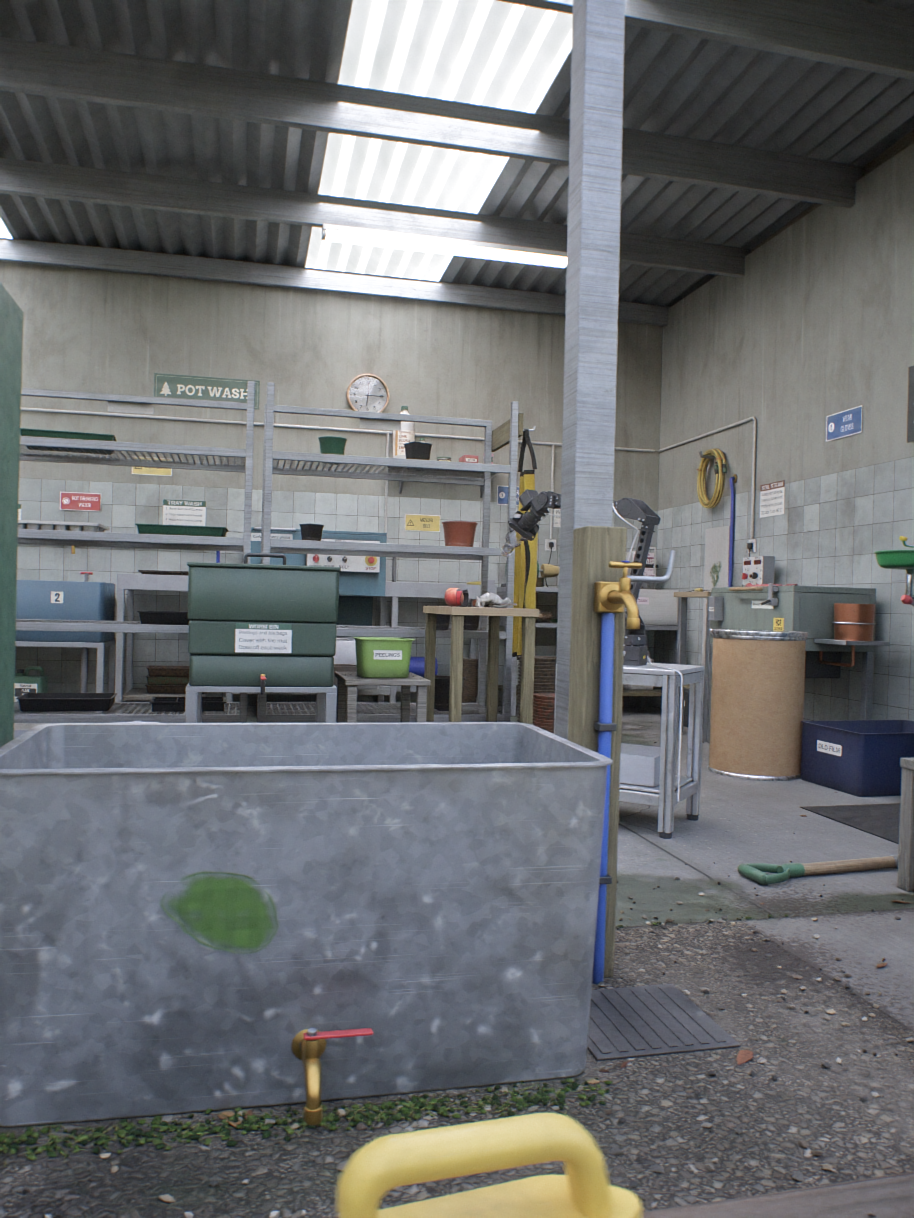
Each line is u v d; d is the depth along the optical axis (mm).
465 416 6688
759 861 2717
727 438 6042
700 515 6381
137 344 6165
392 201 5401
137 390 6171
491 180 5092
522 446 4254
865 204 4704
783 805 3520
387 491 6550
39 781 1233
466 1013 1385
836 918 2218
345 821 1330
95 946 1259
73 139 4691
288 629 3366
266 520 3856
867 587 4643
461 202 5411
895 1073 1463
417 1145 427
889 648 4473
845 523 4827
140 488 6187
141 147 4837
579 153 1969
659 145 4530
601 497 1971
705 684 5199
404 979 1361
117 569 6163
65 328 6060
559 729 2016
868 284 4675
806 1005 1718
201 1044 1298
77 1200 1100
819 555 5042
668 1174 1188
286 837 1311
